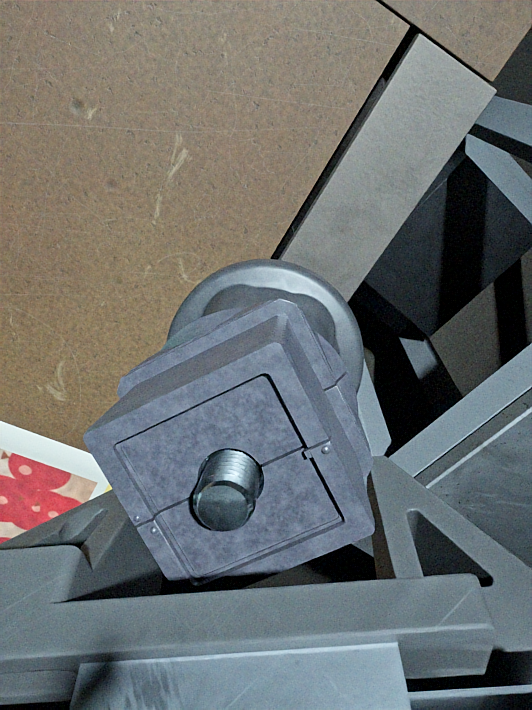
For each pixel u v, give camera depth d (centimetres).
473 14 22.9
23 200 26.5
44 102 24.3
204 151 25.5
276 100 24.4
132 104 24.4
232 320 11.5
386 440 49.1
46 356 31.1
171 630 6.8
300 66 23.7
